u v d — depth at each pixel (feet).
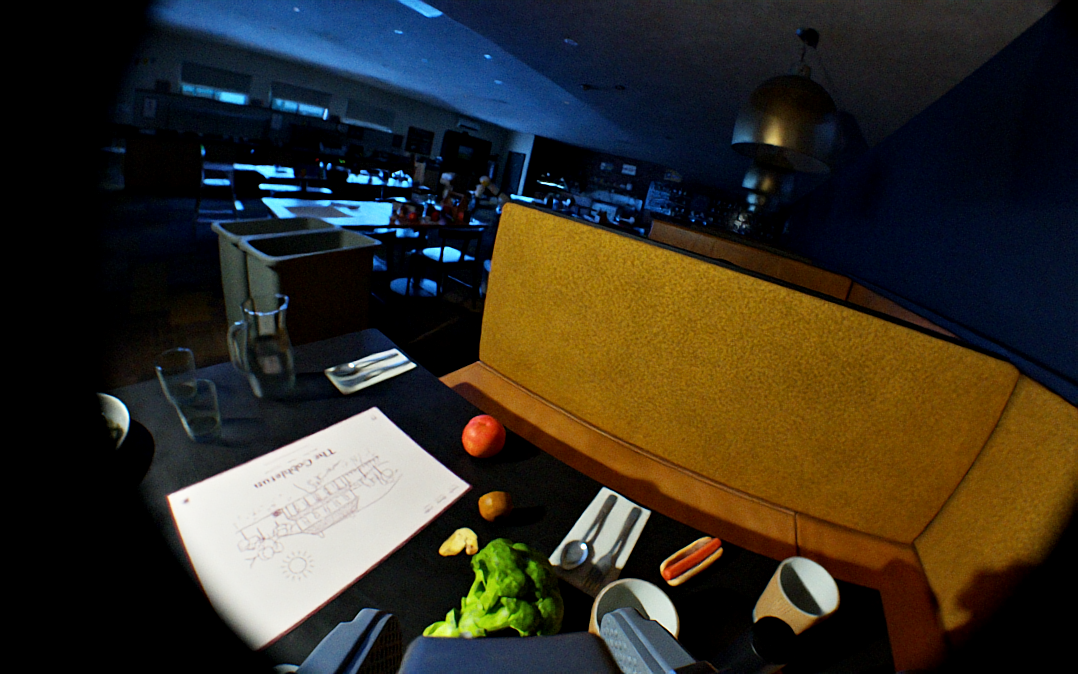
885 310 5.558
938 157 5.135
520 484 1.755
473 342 7.618
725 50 7.229
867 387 2.557
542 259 3.881
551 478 1.868
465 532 1.326
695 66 8.679
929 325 3.895
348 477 1.362
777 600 1.008
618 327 3.543
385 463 1.554
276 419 1.464
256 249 2.836
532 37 9.097
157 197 8.528
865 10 4.029
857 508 2.590
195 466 0.908
